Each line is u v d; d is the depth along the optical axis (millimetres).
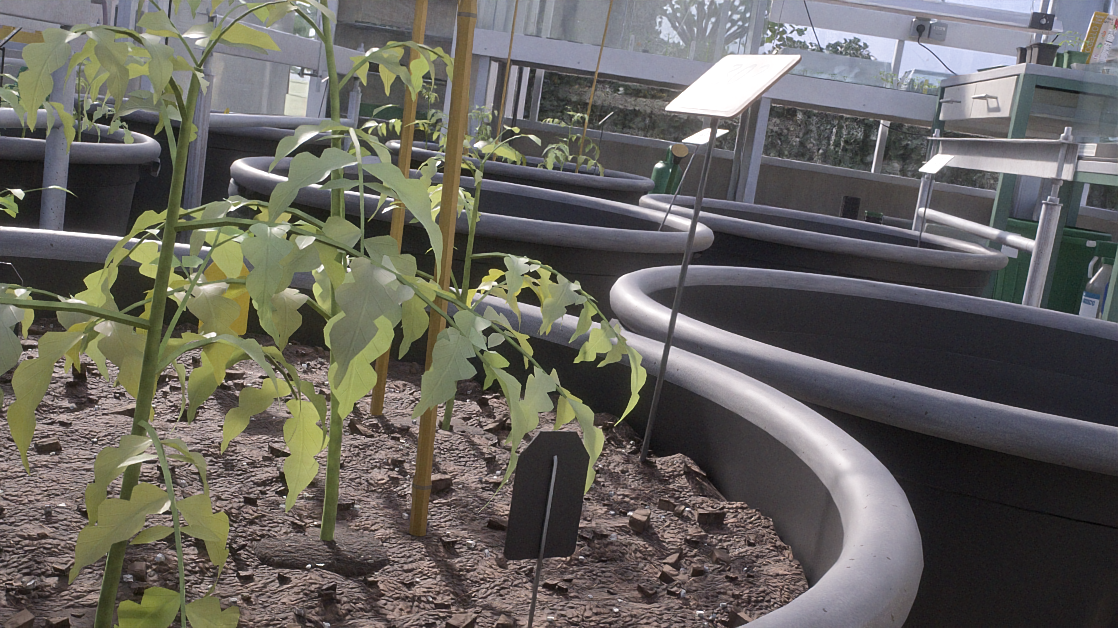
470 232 765
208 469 656
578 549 614
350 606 514
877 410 880
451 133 569
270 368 463
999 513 880
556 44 4941
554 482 483
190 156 2440
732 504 743
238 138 3338
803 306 1555
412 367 966
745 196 4972
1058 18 5407
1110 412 1516
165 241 399
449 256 580
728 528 683
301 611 495
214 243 435
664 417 857
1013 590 888
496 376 384
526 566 583
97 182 1971
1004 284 3941
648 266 1891
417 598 536
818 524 647
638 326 1082
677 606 552
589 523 657
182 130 384
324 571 541
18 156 1803
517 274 736
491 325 532
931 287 2479
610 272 1837
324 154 481
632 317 1095
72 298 595
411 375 955
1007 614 893
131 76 363
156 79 334
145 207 3355
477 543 604
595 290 1837
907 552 503
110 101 3801
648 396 872
